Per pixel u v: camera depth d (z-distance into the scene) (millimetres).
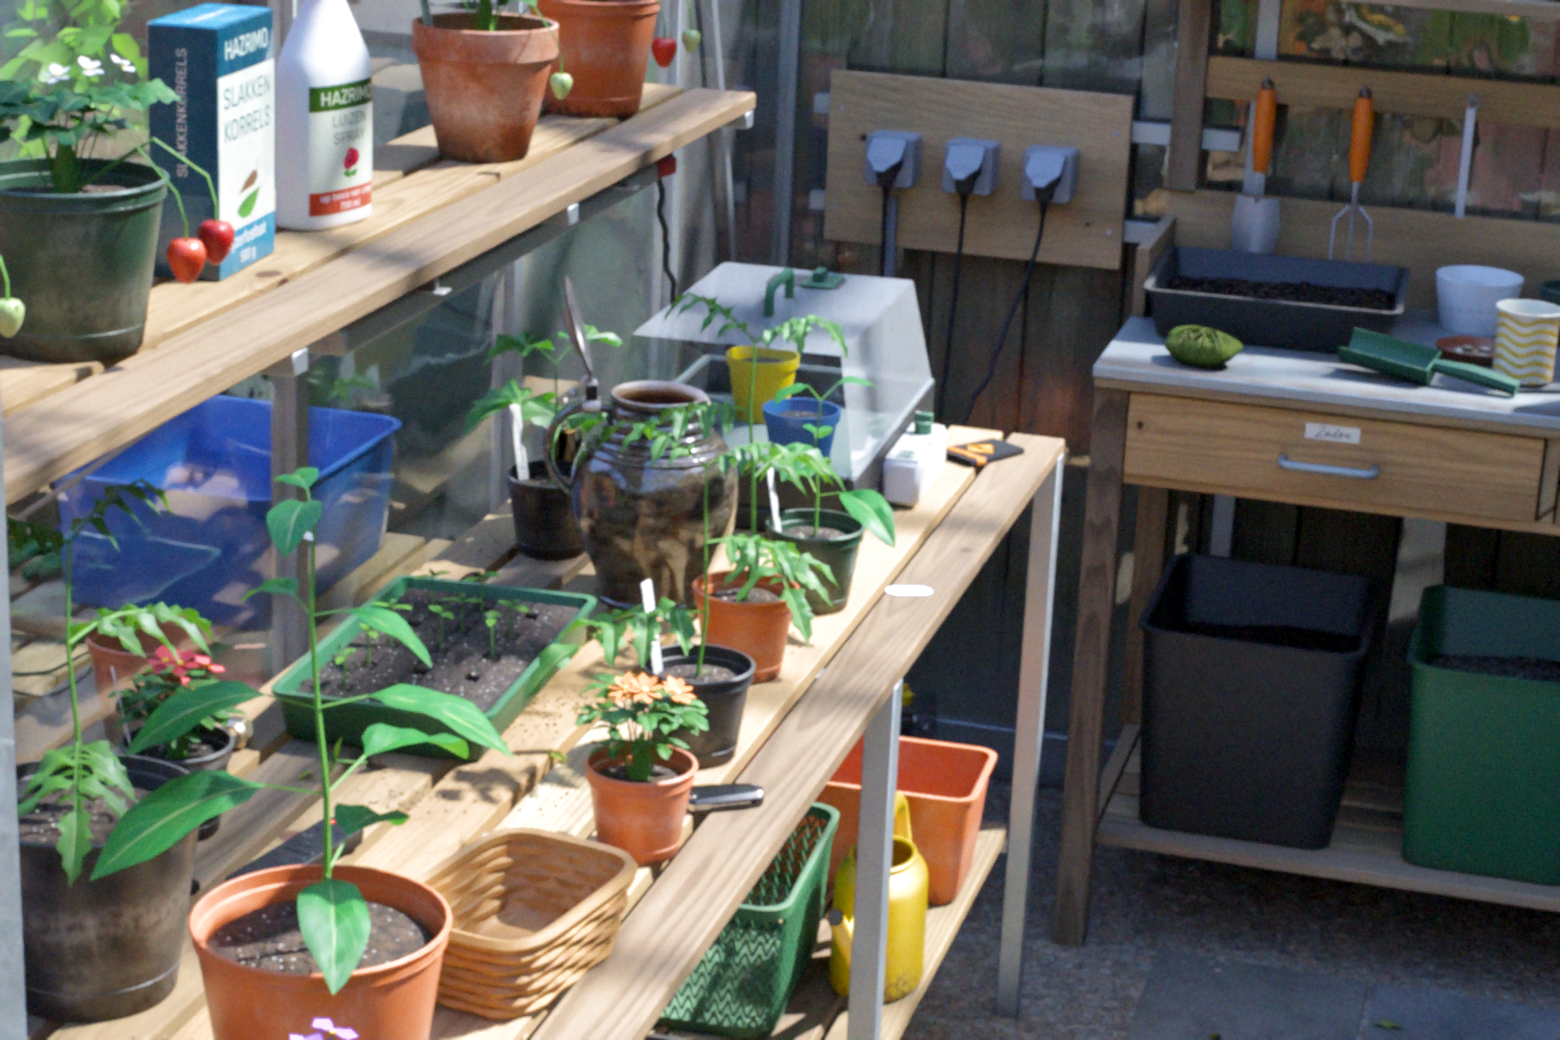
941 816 3538
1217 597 4362
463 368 4051
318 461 3731
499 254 2635
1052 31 4407
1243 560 4343
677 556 2967
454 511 4129
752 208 4614
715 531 2979
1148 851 4466
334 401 4123
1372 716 4570
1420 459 3798
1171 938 4176
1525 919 4279
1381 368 3853
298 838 2389
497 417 3454
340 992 1878
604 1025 2140
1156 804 4114
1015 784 3823
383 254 2410
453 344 4040
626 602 3006
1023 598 4673
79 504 3419
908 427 3517
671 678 2383
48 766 2032
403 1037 1925
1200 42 4256
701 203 4635
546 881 2295
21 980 928
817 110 4465
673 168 3109
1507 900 3973
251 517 3360
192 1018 2120
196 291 2259
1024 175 4333
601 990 2193
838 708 2772
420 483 4116
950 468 3556
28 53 4422
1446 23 4247
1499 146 4275
